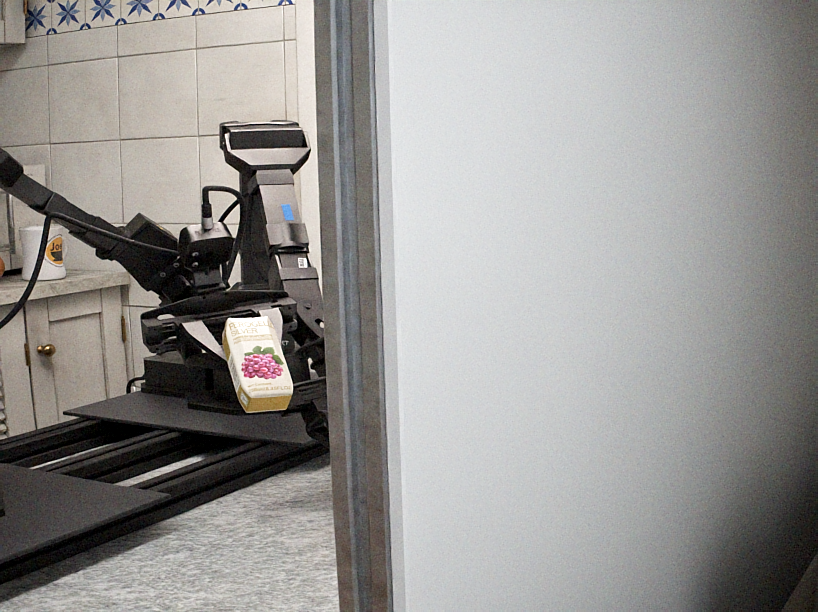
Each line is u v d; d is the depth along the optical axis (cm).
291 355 157.8
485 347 40.0
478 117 38.3
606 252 49.6
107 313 238.3
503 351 41.3
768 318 79.1
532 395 43.8
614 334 51.2
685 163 59.2
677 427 61.2
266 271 157.8
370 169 34.2
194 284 116.7
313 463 143.7
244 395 103.8
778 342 82.8
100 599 98.4
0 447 137.8
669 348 58.7
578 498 49.0
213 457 133.5
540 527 45.6
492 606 42.2
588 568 51.0
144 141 233.2
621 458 53.5
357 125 34.2
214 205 227.6
